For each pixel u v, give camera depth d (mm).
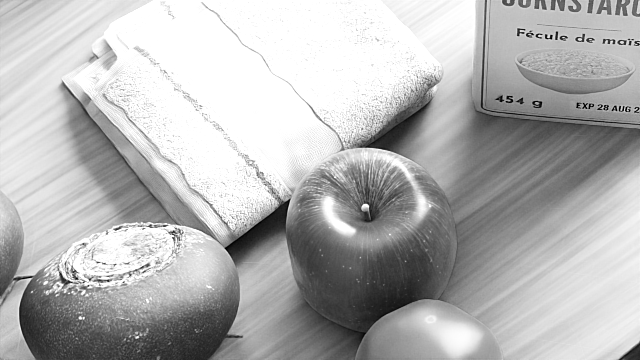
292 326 723
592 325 714
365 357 652
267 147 741
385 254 665
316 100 753
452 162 764
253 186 736
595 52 720
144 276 660
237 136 745
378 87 754
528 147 766
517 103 764
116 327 648
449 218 687
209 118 751
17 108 797
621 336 710
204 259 672
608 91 744
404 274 671
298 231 680
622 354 706
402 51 760
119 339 647
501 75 746
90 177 773
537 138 769
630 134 767
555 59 729
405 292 677
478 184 757
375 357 647
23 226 760
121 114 764
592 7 693
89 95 780
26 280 745
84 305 652
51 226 759
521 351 710
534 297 723
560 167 759
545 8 698
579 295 723
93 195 767
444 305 661
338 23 775
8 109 797
